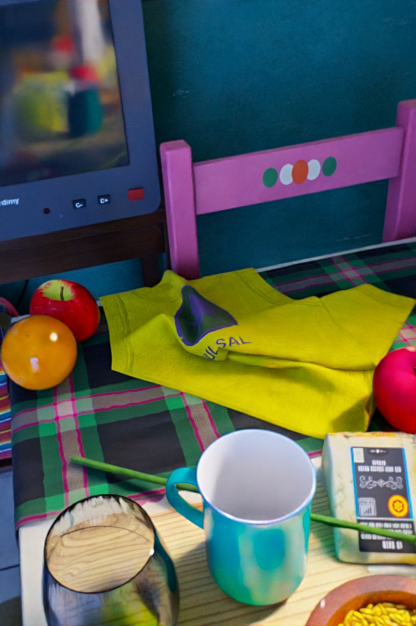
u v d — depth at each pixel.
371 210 1.446
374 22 1.217
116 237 0.948
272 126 1.282
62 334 0.641
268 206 1.378
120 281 1.393
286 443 0.444
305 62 1.227
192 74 1.190
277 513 0.488
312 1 1.169
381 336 0.687
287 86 1.245
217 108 1.236
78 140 0.815
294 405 0.614
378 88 1.291
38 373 0.625
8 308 1.253
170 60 1.167
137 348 0.702
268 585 0.428
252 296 0.777
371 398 0.581
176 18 1.130
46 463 0.581
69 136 0.809
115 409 0.634
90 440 0.602
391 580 0.413
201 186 0.807
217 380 0.654
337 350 0.660
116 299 0.798
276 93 1.247
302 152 0.817
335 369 0.651
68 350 0.640
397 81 1.293
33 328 0.632
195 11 1.132
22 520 0.529
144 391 0.653
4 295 1.345
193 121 1.238
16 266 0.936
